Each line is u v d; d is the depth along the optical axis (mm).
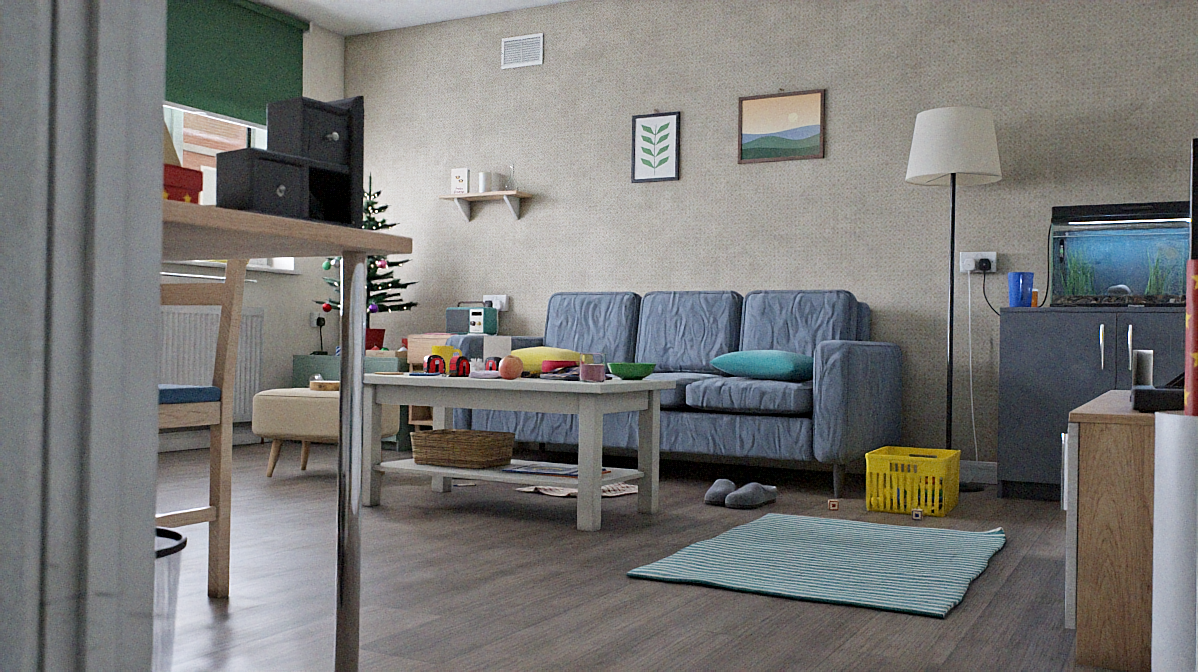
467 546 2982
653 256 5369
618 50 5477
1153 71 4318
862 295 4867
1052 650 2049
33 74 860
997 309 4590
